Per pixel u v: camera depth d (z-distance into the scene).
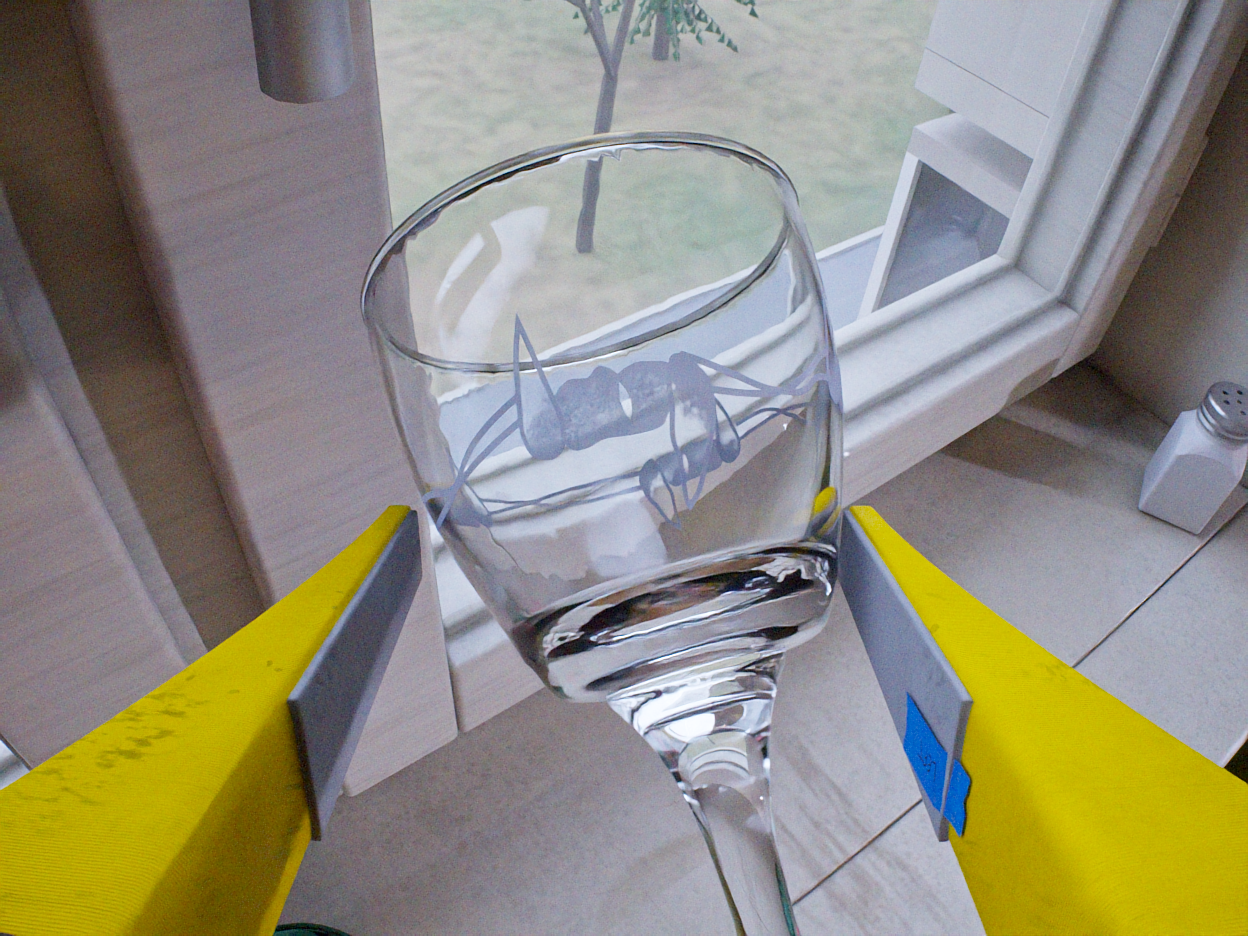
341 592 0.119
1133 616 0.563
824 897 0.441
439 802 0.460
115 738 0.085
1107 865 0.068
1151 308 0.653
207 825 0.076
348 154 0.211
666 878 0.443
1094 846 0.071
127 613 0.259
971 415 0.575
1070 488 0.628
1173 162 0.521
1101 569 0.584
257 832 0.085
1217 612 0.567
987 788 0.089
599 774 0.476
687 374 0.124
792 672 0.522
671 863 0.448
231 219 0.203
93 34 0.160
